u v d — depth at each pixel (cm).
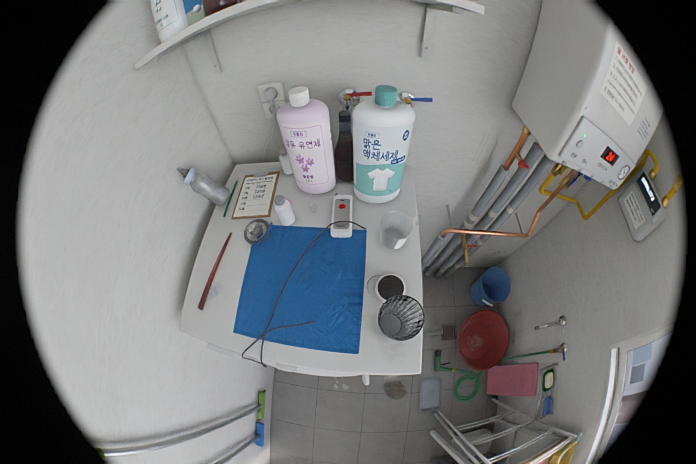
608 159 22.2
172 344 41.2
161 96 31.3
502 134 52.9
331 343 40.4
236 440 56.8
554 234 82.8
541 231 94.7
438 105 50.1
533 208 81.1
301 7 28.2
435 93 46.9
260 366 98.8
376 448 89.2
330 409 105.4
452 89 44.7
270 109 54.5
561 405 41.2
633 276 24.8
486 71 37.0
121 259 27.7
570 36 10.5
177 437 25.3
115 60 11.6
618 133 15.5
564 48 14.4
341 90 49.7
